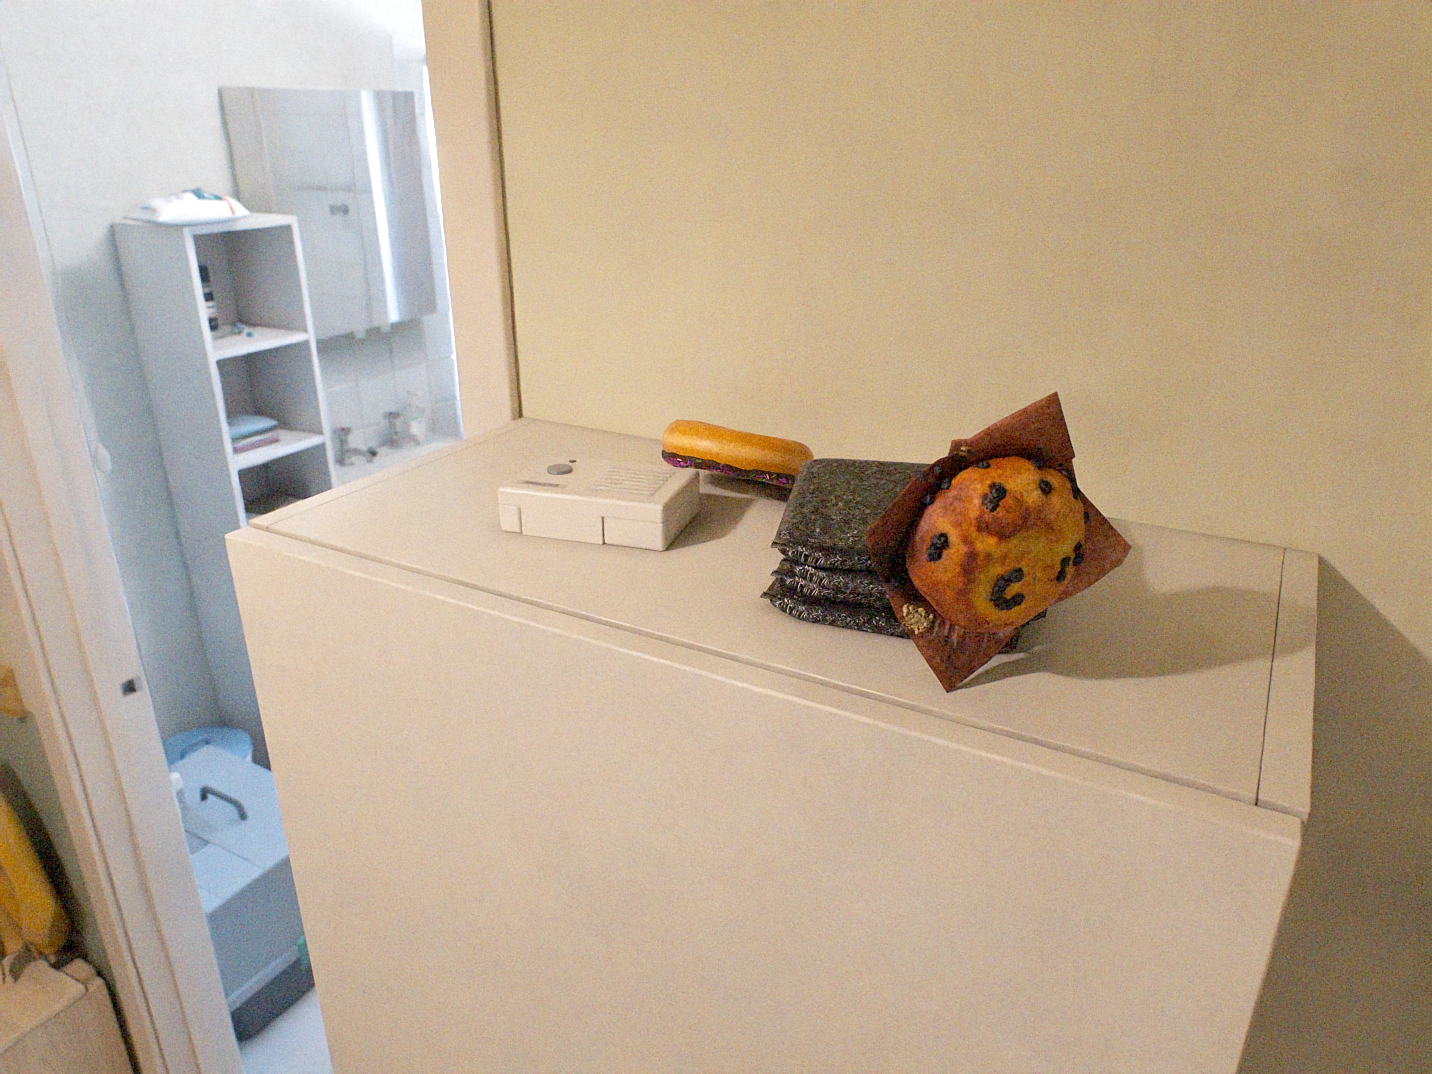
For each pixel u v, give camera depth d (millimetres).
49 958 1803
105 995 1789
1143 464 639
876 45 632
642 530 604
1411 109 515
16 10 2179
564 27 733
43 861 1778
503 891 620
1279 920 382
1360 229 543
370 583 581
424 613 567
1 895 1680
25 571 1440
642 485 623
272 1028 2219
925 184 646
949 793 435
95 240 2413
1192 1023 415
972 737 430
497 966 651
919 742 434
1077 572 456
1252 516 618
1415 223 530
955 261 653
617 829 549
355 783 660
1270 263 568
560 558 598
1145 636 509
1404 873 645
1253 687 464
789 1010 531
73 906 1780
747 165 700
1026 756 418
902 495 415
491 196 799
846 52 642
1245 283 577
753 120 687
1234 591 556
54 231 2330
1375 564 594
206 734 2806
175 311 2422
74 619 1512
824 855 482
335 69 2898
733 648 498
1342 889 668
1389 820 639
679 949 558
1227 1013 406
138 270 2439
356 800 666
